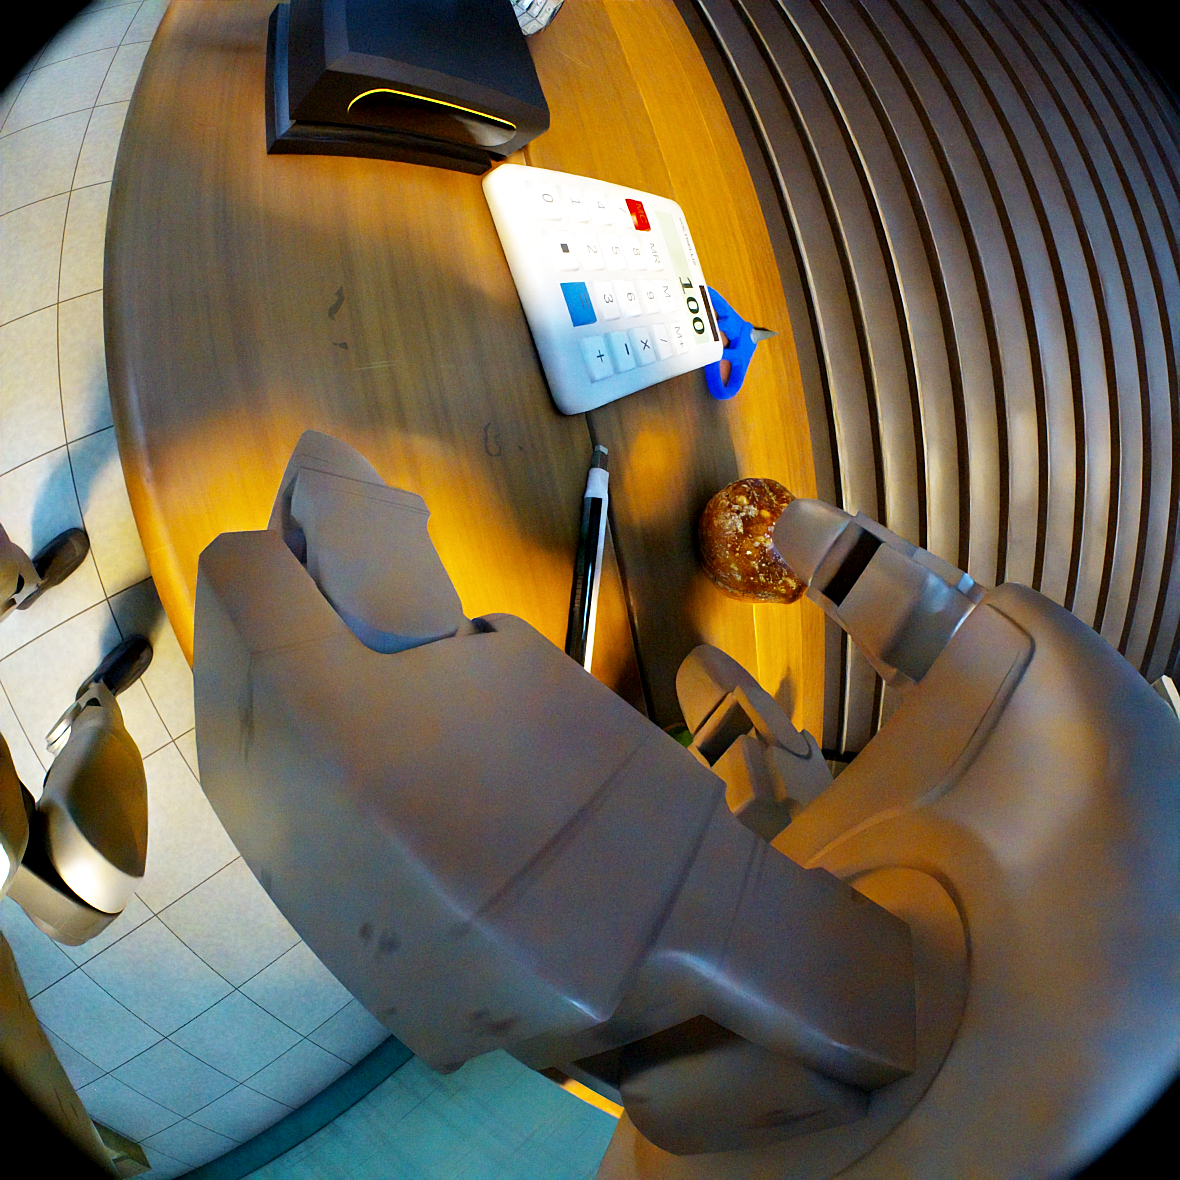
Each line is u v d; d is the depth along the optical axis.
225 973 0.610
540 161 0.149
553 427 0.165
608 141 0.188
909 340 0.502
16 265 0.231
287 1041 0.667
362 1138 0.544
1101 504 0.403
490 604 0.144
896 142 0.366
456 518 0.133
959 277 0.425
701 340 0.226
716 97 0.374
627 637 0.207
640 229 0.180
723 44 0.395
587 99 0.172
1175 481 0.294
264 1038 0.619
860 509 0.654
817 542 0.116
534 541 0.159
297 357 0.090
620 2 0.199
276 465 0.090
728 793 0.100
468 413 0.134
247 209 0.070
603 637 0.192
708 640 0.280
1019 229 0.330
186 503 0.073
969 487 0.528
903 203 0.420
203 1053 0.458
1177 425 0.264
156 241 0.054
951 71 0.239
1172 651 0.349
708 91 0.352
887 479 0.609
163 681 0.642
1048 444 0.428
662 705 0.236
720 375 0.271
